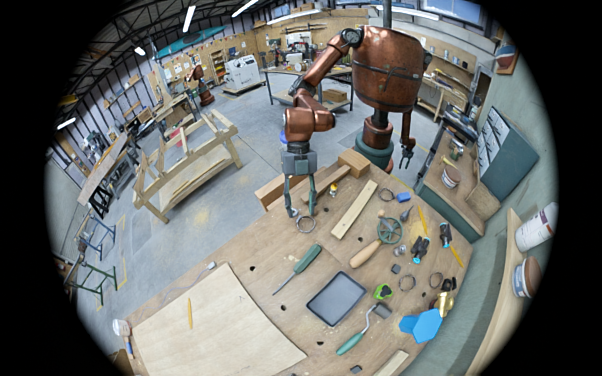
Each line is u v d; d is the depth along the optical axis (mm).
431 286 333
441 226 438
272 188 658
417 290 346
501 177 244
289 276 444
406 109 686
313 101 492
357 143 1067
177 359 185
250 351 275
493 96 450
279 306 386
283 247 505
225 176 1885
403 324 268
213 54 4671
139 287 932
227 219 1509
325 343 298
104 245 1212
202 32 3367
